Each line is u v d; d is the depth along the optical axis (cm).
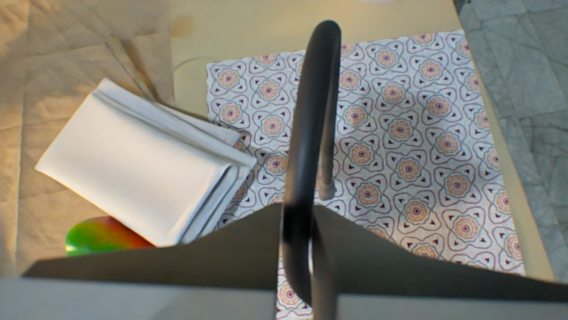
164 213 39.8
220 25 57.3
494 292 6.4
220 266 6.8
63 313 5.2
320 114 10.4
